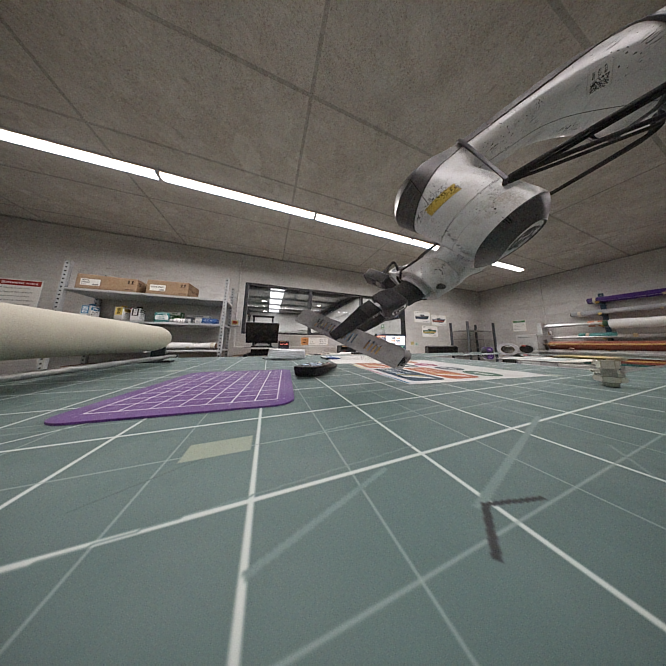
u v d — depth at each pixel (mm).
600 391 281
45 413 185
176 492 88
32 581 55
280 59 835
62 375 399
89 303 1995
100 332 377
